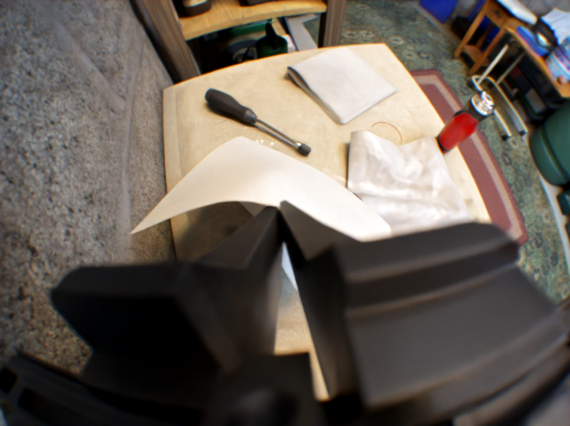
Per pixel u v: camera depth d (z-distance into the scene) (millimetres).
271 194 90
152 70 346
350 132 339
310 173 153
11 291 64
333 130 340
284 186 103
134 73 271
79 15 132
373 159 300
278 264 82
